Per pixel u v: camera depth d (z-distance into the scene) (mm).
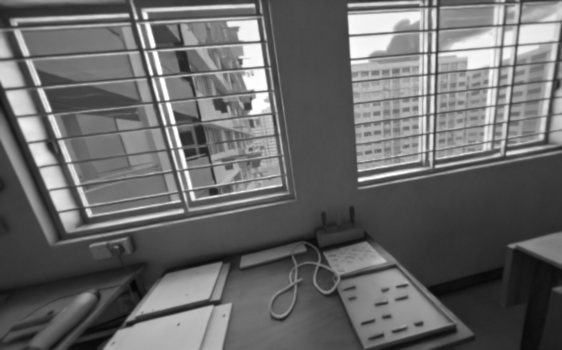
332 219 1051
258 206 986
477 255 1284
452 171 1132
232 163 957
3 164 761
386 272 722
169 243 930
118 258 854
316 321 574
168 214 960
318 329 550
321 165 979
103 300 708
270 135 961
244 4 885
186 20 813
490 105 1136
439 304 575
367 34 942
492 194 1201
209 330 577
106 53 788
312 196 1005
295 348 509
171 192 941
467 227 1221
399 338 485
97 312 664
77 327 606
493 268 1333
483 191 1185
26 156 809
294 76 874
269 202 1024
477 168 1143
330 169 991
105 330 931
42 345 519
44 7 795
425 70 1098
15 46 804
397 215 1115
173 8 849
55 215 871
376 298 620
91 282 825
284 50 846
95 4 814
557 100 1285
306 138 939
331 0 838
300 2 819
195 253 962
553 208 1314
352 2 983
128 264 918
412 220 1140
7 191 781
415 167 1223
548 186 1266
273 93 973
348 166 1005
